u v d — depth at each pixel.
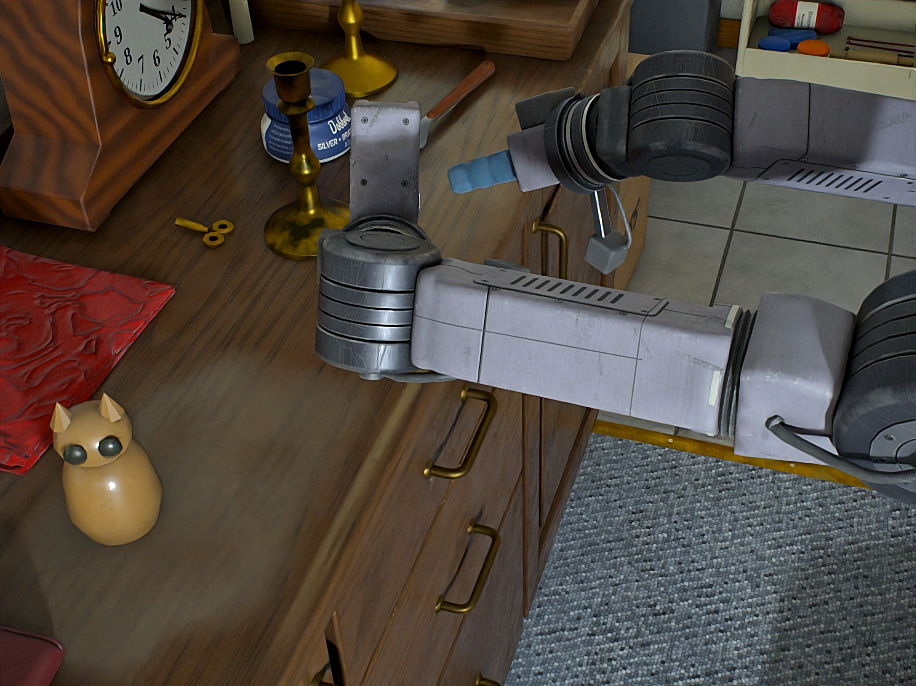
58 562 0.793
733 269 2.377
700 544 1.873
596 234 0.903
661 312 0.644
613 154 0.834
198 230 1.055
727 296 2.317
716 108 0.794
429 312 0.670
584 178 0.869
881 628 1.746
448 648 1.200
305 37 1.326
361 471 0.844
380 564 0.928
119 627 0.753
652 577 1.829
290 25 1.336
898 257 2.387
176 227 1.069
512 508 1.377
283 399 0.900
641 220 2.348
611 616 1.779
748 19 2.602
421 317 0.675
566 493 1.732
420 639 1.088
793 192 2.565
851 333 0.608
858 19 2.847
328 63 1.249
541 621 1.777
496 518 1.304
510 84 1.234
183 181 1.123
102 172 1.053
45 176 1.046
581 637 1.754
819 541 1.868
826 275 2.353
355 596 0.884
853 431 0.580
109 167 1.062
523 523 1.484
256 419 0.886
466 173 0.954
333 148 1.128
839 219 2.487
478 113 1.194
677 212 2.526
